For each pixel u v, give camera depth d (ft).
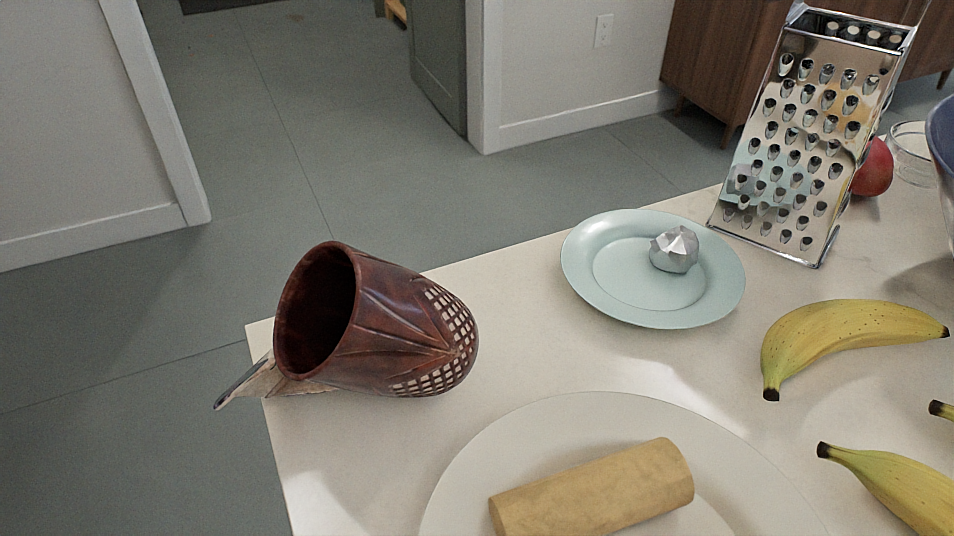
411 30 8.833
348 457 1.323
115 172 6.172
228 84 9.444
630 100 8.374
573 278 1.652
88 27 5.337
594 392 1.361
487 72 7.177
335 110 8.813
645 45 7.966
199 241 6.632
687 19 7.589
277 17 11.524
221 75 9.681
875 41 1.567
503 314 1.636
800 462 1.310
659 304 1.630
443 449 1.336
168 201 6.583
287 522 4.323
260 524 4.313
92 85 5.619
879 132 8.297
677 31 7.805
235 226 6.825
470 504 1.179
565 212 6.994
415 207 7.075
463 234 6.705
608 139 8.187
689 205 1.994
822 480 1.279
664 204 1.999
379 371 1.183
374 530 1.204
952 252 1.663
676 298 1.647
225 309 5.873
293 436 1.362
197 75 9.684
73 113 5.694
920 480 1.150
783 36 1.514
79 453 4.733
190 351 5.487
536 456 1.261
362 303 1.113
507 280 1.734
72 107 5.660
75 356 5.449
